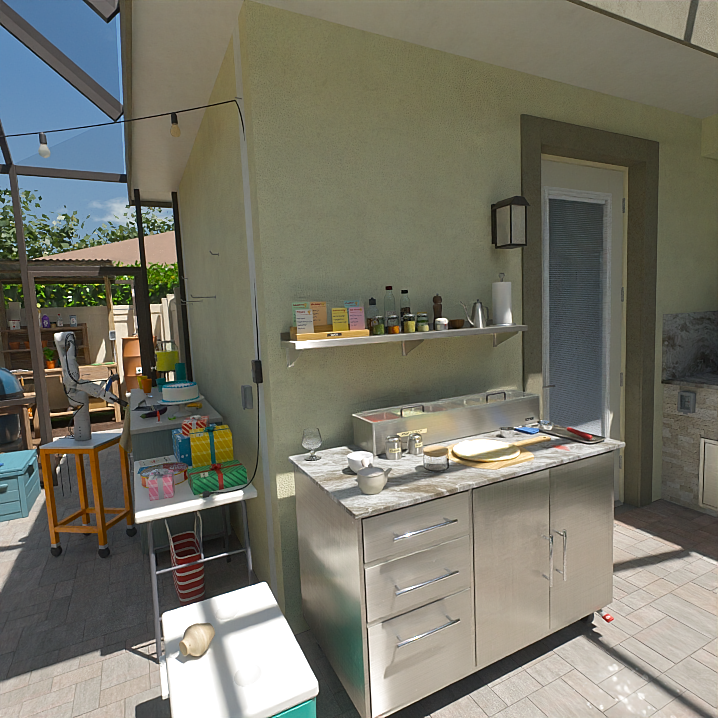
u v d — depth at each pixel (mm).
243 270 2337
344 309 2055
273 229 2021
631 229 3252
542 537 1874
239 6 1941
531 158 2649
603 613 2111
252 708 1280
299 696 1334
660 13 2153
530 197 2668
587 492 1985
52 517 3022
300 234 2079
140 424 2869
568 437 2109
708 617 2199
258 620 1645
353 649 1601
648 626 2158
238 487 2190
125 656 2118
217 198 2789
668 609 2268
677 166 3317
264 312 2043
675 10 2201
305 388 2143
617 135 2970
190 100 2755
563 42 2321
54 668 2064
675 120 3268
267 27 1948
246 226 2200
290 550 2167
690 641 2052
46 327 6991
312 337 1970
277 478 2113
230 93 2256
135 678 1988
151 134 3231
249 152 2034
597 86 2815
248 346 2386
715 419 3141
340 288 2187
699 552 2761
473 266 2540
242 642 1538
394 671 1585
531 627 1885
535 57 2451
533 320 2750
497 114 2539
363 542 1495
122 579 2754
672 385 3371
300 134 2045
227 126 2377
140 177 4184
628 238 3277
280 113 1999
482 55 2407
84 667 2062
